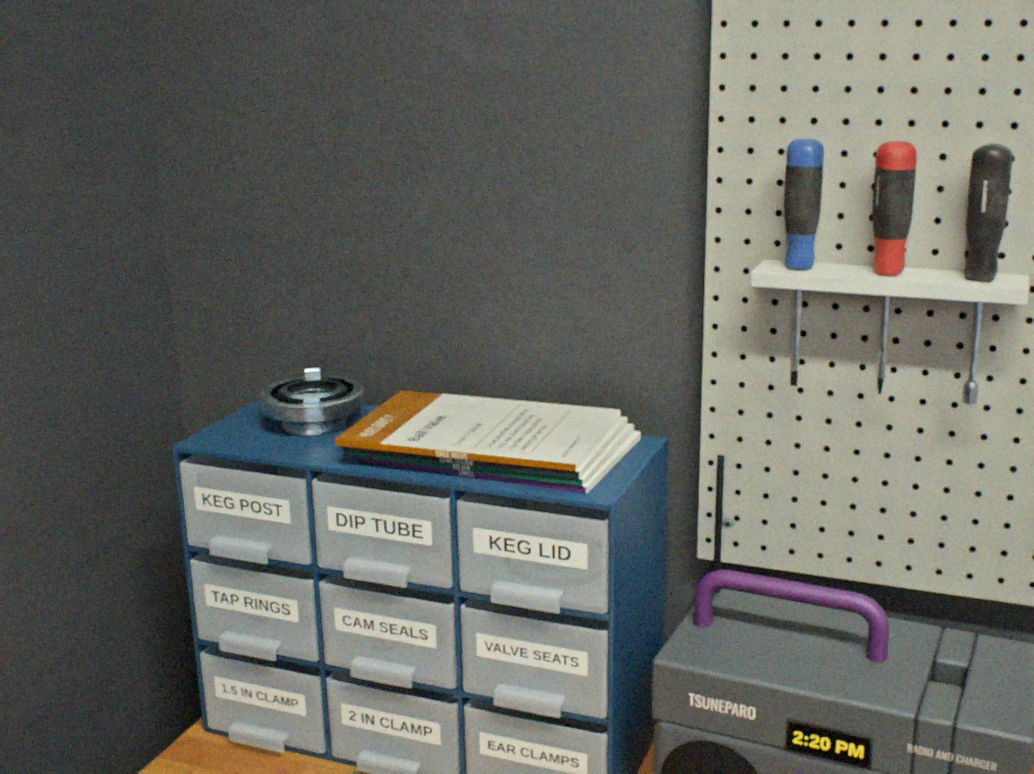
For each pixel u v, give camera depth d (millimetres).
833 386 1065
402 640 1101
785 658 1002
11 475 1130
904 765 934
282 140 1220
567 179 1125
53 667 1206
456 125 1149
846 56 985
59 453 1186
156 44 1242
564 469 1004
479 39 1117
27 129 1107
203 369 1336
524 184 1141
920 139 982
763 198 1041
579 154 1114
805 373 1071
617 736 1068
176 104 1253
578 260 1143
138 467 1300
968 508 1052
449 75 1137
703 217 1089
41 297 1144
